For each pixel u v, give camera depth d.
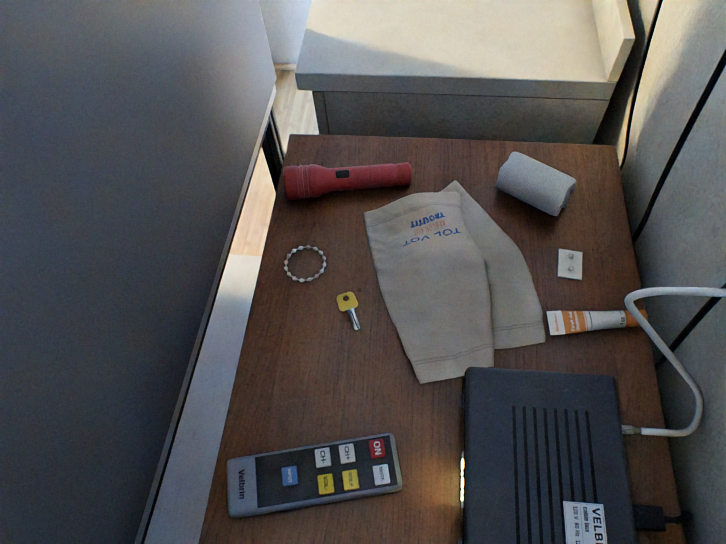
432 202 0.693
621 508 0.489
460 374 0.600
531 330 0.623
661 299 0.639
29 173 0.402
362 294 0.659
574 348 0.612
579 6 0.856
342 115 0.871
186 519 1.131
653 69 0.696
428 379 0.597
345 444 0.551
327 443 0.555
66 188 0.444
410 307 0.641
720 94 0.533
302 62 0.817
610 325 0.609
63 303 0.453
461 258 0.635
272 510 0.527
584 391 0.545
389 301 0.650
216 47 0.712
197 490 1.159
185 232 0.670
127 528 0.588
